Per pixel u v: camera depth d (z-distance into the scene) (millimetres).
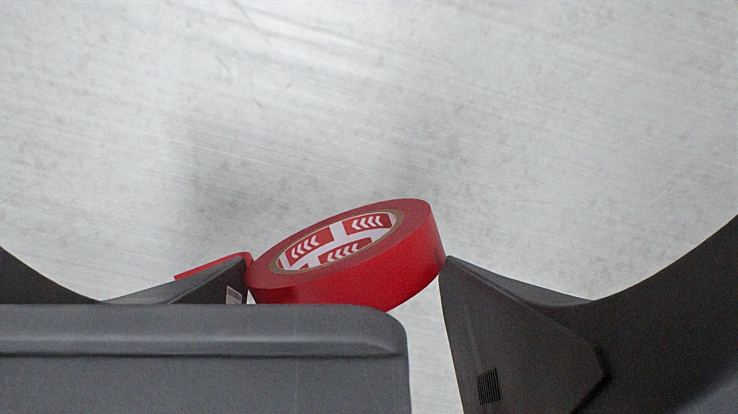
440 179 222
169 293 101
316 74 204
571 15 201
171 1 192
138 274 230
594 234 235
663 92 214
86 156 210
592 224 233
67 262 226
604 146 220
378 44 201
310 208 223
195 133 209
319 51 201
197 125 208
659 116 217
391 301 129
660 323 55
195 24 195
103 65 198
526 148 219
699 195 231
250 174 217
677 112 217
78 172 212
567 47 205
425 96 209
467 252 235
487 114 213
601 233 235
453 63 205
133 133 208
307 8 195
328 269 129
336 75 204
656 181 227
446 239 232
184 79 202
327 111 209
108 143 209
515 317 95
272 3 194
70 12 191
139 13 192
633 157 223
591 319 69
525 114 214
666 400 55
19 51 195
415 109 211
